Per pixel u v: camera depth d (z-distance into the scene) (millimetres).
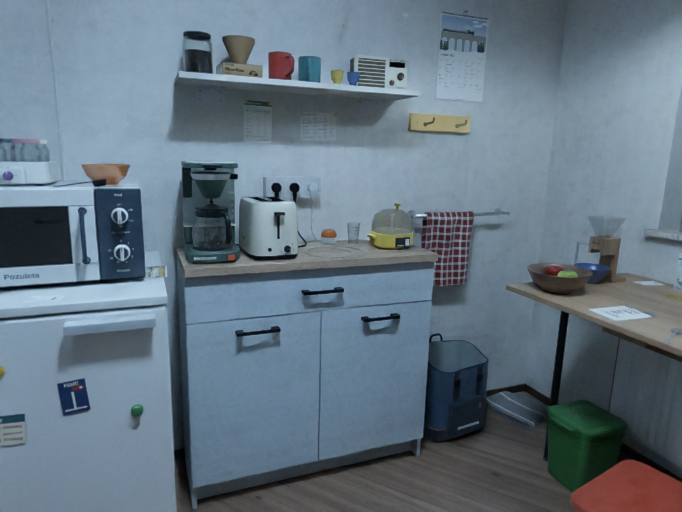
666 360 1768
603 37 2062
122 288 1284
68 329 1134
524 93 2231
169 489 1340
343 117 1934
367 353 1790
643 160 1926
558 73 2279
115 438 1258
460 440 2126
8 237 1210
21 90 1529
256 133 1820
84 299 1183
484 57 2111
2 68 1500
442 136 2117
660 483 1183
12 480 1186
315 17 1818
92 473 1254
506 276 2405
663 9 1826
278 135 1853
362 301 1739
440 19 2001
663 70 1836
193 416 1590
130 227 1308
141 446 1287
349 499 1746
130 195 1293
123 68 1619
